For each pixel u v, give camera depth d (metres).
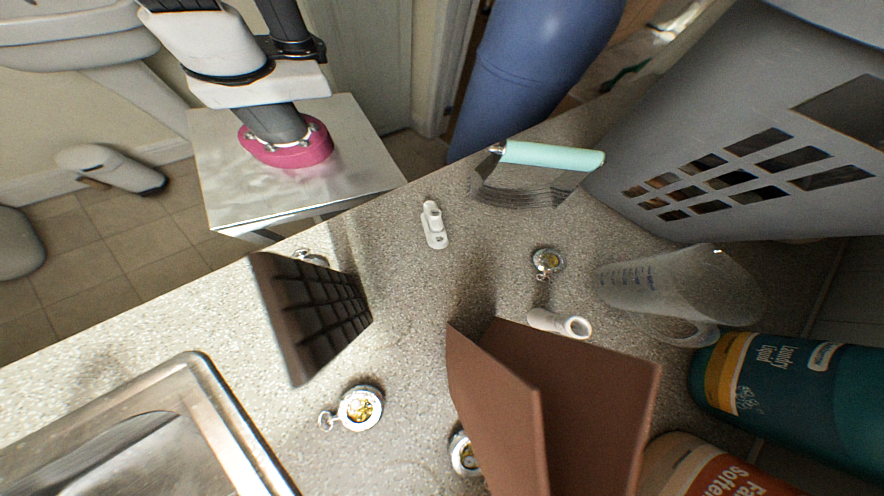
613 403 0.097
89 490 0.281
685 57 0.214
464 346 0.180
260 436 0.202
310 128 0.438
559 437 0.106
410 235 0.308
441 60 1.068
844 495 0.193
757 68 0.168
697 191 0.332
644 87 0.563
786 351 0.223
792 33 0.149
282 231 1.193
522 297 0.287
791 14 0.139
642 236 0.353
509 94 0.865
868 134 0.362
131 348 0.220
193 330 0.232
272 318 0.099
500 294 0.286
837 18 0.128
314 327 0.112
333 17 0.825
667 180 0.353
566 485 0.091
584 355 0.127
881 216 0.184
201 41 0.249
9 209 1.046
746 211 0.244
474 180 0.303
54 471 0.206
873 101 0.365
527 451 0.084
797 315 0.321
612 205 0.363
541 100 0.880
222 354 0.226
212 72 0.273
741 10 0.169
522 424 0.089
